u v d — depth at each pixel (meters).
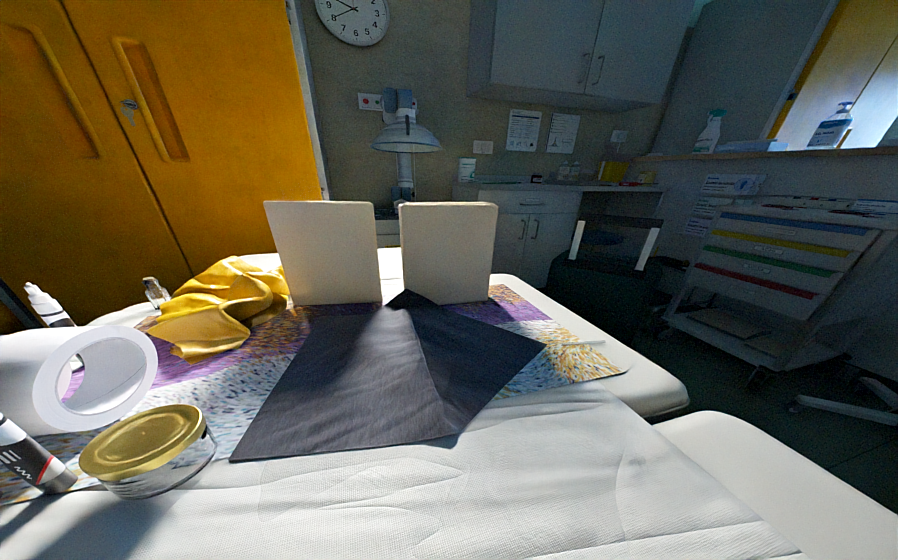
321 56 1.356
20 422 0.206
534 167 1.936
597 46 1.399
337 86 1.428
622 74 1.500
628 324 1.168
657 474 0.230
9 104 0.714
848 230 0.873
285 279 0.512
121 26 0.703
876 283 0.946
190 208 0.927
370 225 0.440
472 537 0.187
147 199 0.884
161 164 0.853
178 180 0.883
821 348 1.240
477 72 1.445
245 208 0.970
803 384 1.225
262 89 0.833
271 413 0.274
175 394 0.295
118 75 0.741
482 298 0.524
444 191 1.844
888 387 1.152
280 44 0.797
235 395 0.296
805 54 1.336
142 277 0.986
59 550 0.175
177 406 0.232
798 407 1.045
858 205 1.077
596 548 0.183
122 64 0.731
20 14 0.654
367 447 0.245
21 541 0.179
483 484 0.219
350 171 1.633
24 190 0.798
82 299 0.968
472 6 1.400
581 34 1.354
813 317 0.992
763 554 0.183
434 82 1.534
